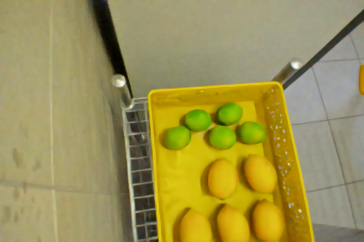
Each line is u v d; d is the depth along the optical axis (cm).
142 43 58.9
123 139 78.9
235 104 53.2
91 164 36.2
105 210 41.4
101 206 38.9
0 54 15.6
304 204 45.4
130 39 56.8
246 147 55.4
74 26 35.9
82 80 37.1
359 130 159.6
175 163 53.0
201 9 50.9
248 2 50.9
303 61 82.0
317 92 163.8
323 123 158.4
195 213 47.1
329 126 158.2
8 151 15.4
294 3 53.0
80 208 28.6
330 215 143.4
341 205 145.6
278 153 53.2
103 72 57.5
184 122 53.0
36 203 18.2
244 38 63.6
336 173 150.5
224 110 52.6
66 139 27.0
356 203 146.7
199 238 44.3
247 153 55.1
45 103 22.4
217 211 51.3
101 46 59.2
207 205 51.4
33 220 17.3
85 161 33.3
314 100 162.0
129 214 71.6
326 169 150.6
